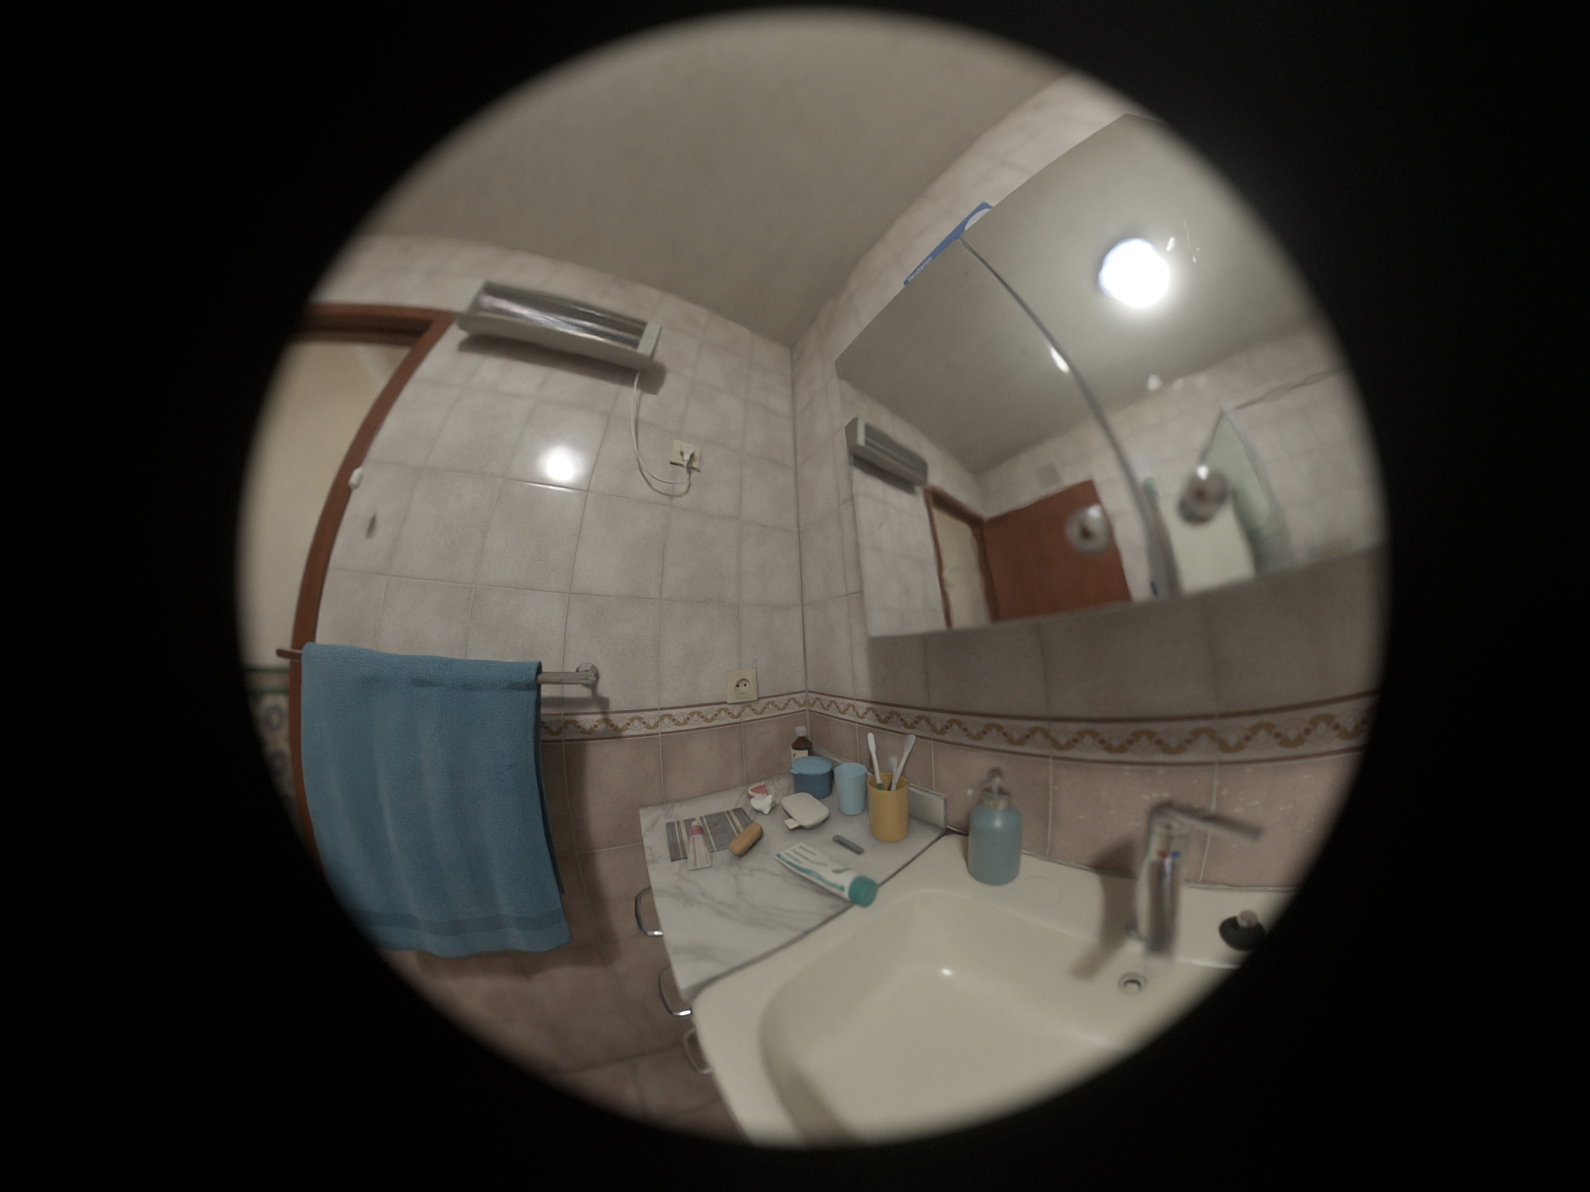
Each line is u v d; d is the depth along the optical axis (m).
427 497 0.338
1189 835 0.102
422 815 0.166
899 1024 0.129
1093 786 0.239
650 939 0.362
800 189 0.509
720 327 0.913
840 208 0.570
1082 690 0.278
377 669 0.184
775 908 0.247
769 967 0.163
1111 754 0.233
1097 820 0.221
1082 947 0.117
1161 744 0.190
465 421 0.394
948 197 0.428
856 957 0.191
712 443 0.785
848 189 0.509
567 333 0.507
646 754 0.510
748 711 0.669
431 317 0.303
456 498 0.378
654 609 0.599
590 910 0.328
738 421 0.861
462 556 0.377
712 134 0.320
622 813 0.444
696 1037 0.268
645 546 0.616
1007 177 0.289
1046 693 0.315
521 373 0.481
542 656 0.442
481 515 0.410
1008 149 0.257
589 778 0.432
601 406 0.605
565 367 0.554
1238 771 0.112
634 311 0.704
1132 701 0.227
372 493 0.255
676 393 0.746
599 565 0.547
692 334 0.827
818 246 0.698
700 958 0.165
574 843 0.370
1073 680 0.289
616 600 0.554
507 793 0.256
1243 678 0.132
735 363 0.914
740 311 0.929
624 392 0.649
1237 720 0.128
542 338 0.470
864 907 0.238
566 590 0.496
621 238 0.560
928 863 0.307
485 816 0.228
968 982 0.164
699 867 0.313
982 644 0.402
